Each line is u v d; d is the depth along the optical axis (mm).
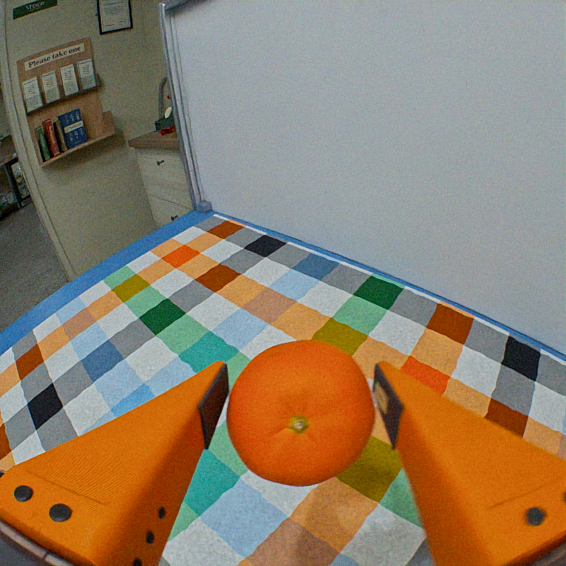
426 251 483
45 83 1124
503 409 321
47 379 415
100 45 1269
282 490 290
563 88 196
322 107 460
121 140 1733
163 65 1524
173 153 1039
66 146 1340
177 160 1046
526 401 320
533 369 356
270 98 514
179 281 594
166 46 549
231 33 465
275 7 379
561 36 150
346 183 520
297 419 87
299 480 86
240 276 590
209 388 91
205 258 649
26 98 1071
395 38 311
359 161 477
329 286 547
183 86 635
